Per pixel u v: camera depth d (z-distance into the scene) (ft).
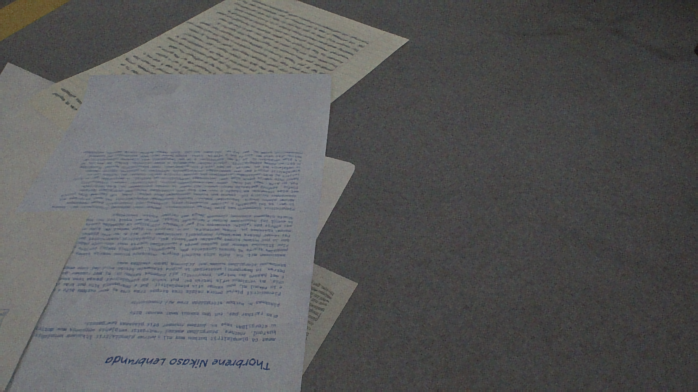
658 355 0.886
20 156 1.300
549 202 1.135
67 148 1.310
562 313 0.947
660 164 1.205
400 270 1.025
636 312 0.944
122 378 0.885
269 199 1.165
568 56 1.529
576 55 1.531
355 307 0.971
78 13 1.823
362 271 1.026
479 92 1.422
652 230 1.072
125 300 0.992
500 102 1.388
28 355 0.920
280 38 1.654
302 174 1.217
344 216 1.128
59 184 1.221
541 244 1.057
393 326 0.941
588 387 0.852
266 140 1.303
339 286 1.002
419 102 1.400
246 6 1.812
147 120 1.377
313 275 1.020
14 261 1.064
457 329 0.933
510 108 1.368
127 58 1.600
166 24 1.747
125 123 1.371
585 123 1.316
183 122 1.366
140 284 1.016
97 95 1.441
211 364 0.897
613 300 0.962
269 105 1.399
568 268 1.015
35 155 1.300
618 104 1.364
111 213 1.150
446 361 0.892
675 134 1.275
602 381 0.858
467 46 1.586
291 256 1.051
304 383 0.873
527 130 1.305
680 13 1.679
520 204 1.134
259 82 1.434
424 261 1.038
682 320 0.929
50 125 1.382
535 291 0.981
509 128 1.312
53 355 0.918
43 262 1.060
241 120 1.366
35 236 1.109
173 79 1.448
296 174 1.218
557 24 1.658
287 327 0.941
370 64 1.532
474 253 1.047
